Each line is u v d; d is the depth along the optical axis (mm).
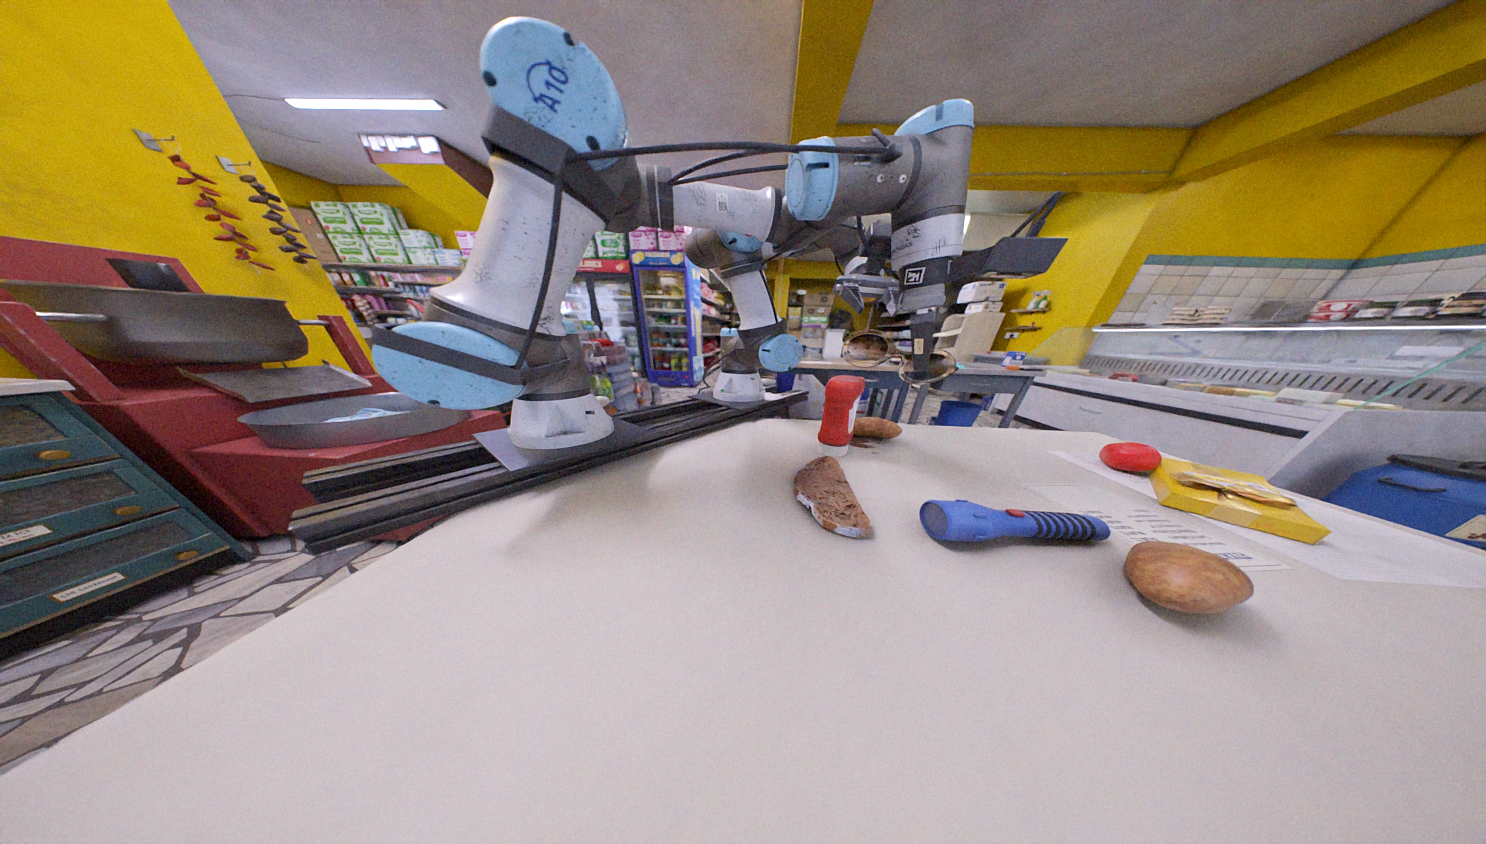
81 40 912
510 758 131
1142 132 2140
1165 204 2372
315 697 150
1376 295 2397
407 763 129
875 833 115
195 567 885
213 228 1148
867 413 2106
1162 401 1836
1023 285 3570
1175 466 425
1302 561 270
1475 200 2080
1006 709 155
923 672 170
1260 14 1392
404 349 206
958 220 261
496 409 2052
